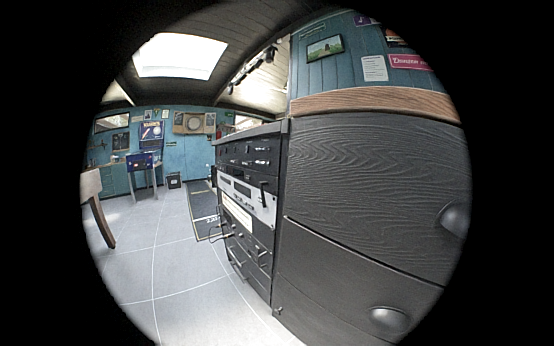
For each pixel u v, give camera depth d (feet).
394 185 0.303
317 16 1.164
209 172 11.309
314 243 0.606
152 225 3.296
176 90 5.651
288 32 2.073
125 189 4.950
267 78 6.205
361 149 0.376
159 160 6.572
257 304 1.719
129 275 1.150
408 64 0.590
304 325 0.767
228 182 1.589
